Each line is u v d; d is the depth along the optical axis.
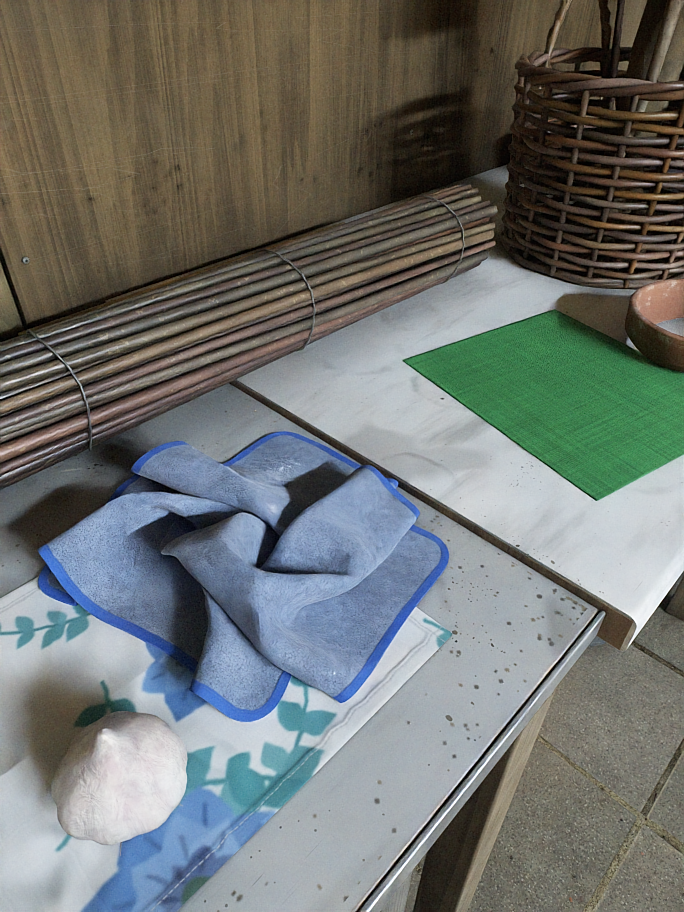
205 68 0.648
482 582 0.386
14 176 0.566
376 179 0.902
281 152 0.763
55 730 0.310
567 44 1.093
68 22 0.543
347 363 0.579
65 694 0.326
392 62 0.826
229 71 0.669
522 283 0.719
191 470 0.407
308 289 0.537
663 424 0.503
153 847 0.271
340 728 0.312
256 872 0.264
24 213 0.586
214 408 0.532
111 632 0.356
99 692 0.327
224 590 0.334
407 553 0.401
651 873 1.091
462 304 0.676
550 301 0.682
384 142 0.880
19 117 0.548
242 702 0.316
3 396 0.409
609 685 1.371
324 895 0.258
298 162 0.788
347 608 0.367
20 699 0.324
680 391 0.541
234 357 0.508
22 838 0.273
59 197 0.602
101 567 0.376
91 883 0.260
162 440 0.497
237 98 0.689
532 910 1.049
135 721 0.275
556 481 0.451
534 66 0.643
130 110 0.613
